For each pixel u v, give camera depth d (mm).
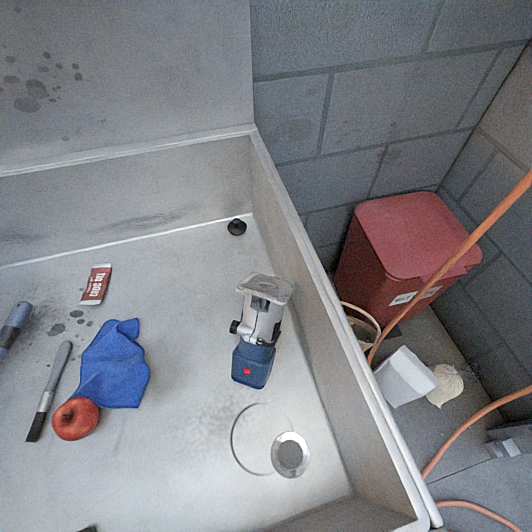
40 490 507
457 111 850
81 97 544
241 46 551
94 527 481
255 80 625
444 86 770
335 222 1117
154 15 481
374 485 401
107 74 527
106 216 724
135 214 745
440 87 769
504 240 918
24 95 517
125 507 495
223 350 640
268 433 555
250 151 686
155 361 627
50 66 495
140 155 623
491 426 1067
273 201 582
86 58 500
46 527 481
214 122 653
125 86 550
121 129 609
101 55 503
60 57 490
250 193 798
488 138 893
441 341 1239
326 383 518
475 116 886
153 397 588
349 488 509
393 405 1097
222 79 587
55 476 518
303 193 942
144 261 768
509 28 691
